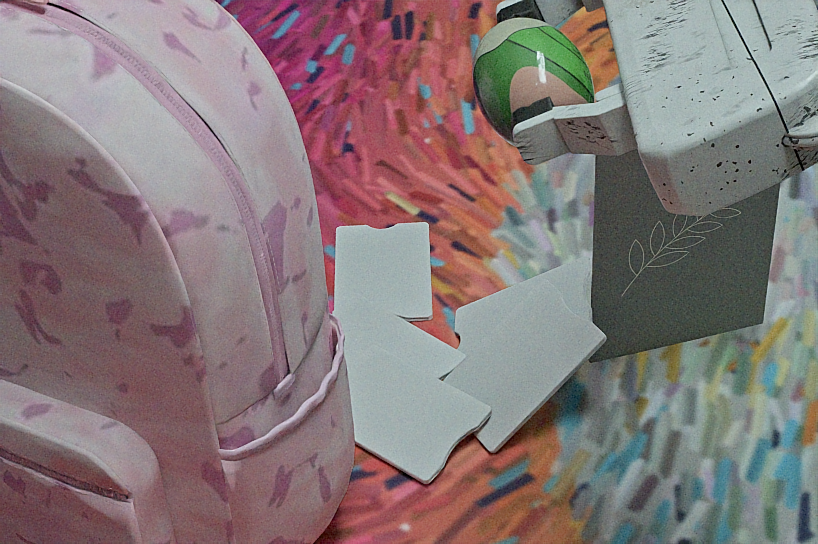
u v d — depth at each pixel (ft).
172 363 2.311
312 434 2.511
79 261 2.253
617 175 2.865
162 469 2.489
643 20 2.010
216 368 2.316
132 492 2.424
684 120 1.839
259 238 2.282
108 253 2.218
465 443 3.005
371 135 3.747
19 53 2.145
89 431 2.423
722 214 2.991
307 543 2.647
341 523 2.874
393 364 3.111
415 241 3.430
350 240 3.443
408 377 3.083
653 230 2.971
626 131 1.977
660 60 1.937
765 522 2.828
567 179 3.588
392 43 4.035
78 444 2.410
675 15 1.989
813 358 3.128
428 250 3.406
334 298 3.307
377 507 2.898
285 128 2.339
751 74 1.845
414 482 2.939
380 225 3.498
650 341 3.153
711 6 1.984
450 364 3.115
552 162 3.637
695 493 2.886
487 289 3.325
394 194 3.577
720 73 1.871
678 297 3.097
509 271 3.364
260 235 2.282
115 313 2.289
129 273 2.226
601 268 2.997
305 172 2.401
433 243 3.444
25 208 2.235
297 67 3.975
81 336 2.353
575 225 3.466
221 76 2.249
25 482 2.520
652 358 3.150
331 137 3.749
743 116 1.807
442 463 2.934
